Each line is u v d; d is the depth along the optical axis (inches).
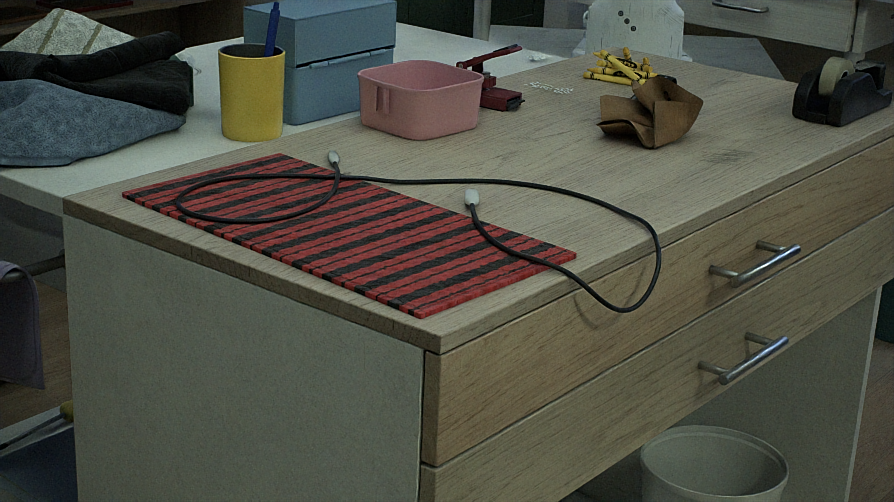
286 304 45.23
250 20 63.89
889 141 65.48
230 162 55.89
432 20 187.02
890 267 69.86
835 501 75.74
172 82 61.92
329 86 64.69
